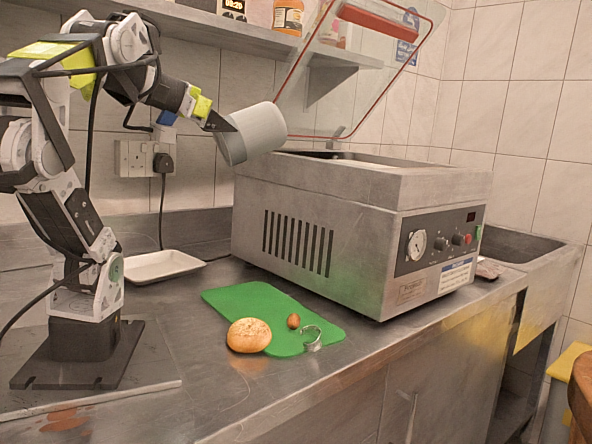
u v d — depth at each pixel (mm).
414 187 776
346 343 750
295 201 931
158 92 644
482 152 1915
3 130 432
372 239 797
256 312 829
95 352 594
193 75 1152
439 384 1011
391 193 758
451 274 966
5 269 928
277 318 812
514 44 1782
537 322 1460
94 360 596
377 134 1764
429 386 973
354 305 842
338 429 742
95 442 483
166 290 904
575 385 974
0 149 428
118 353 623
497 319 1196
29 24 881
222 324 779
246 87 1276
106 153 1041
